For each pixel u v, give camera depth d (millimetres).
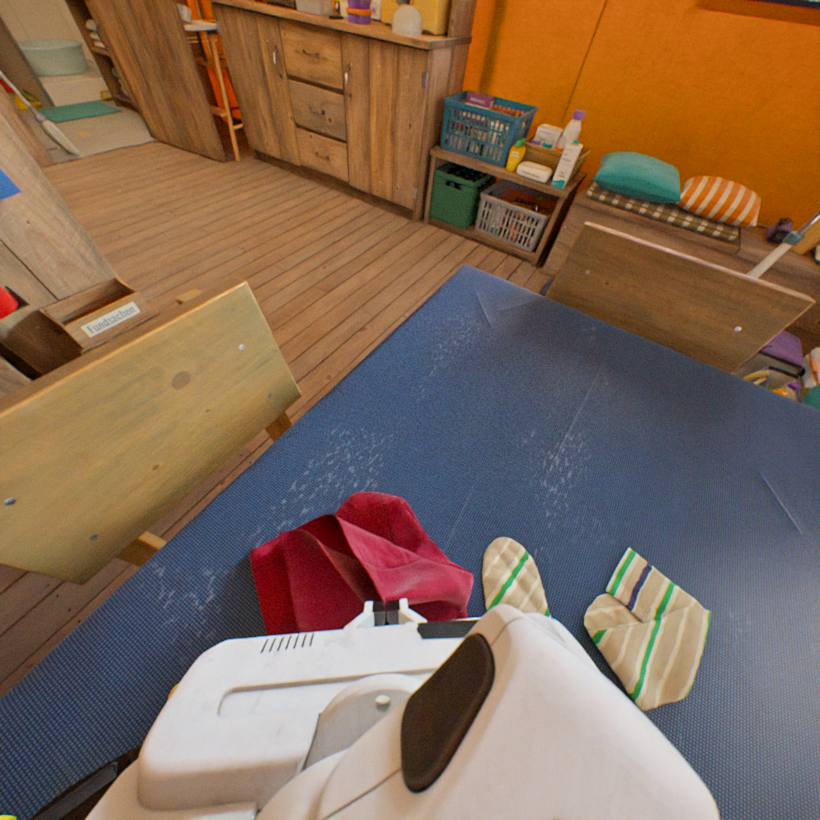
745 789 256
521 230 2076
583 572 340
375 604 226
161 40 2206
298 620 278
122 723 249
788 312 527
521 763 65
